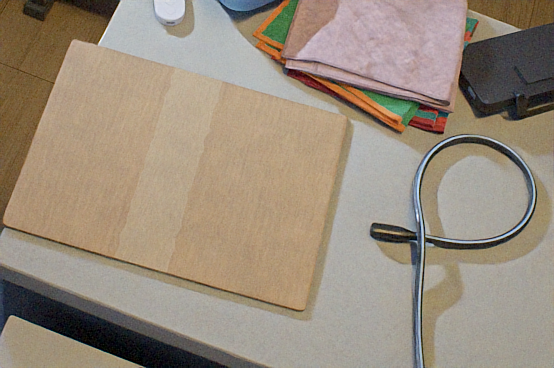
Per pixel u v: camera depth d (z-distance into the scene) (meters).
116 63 1.200
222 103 1.194
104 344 1.153
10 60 2.211
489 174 1.204
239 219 1.125
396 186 1.178
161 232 1.104
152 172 1.138
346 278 1.113
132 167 1.137
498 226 1.171
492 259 1.149
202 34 1.243
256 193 1.144
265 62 1.236
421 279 1.112
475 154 1.215
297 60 1.225
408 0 1.282
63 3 2.303
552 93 1.260
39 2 2.245
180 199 1.127
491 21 1.317
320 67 1.217
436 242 1.141
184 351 1.106
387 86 1.217
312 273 1.106
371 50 1.236
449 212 1.171
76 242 1.084
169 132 1.165
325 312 1.090
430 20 1.270
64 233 1.087
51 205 1.101
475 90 1.233
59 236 1.085
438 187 1.185
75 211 1.101
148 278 1.081
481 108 1.230
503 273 1.142
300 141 1.184
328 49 1.228
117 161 1.138
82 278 1.070
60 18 2.282
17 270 1.065
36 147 1.132
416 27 1.263
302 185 1.157
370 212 1.157
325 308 1.093
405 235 1.136
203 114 1.183
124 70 1.197
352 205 1.158
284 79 1.228
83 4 2.310
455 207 1.176
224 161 1.157
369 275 1.119
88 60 1.197
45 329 1.090
